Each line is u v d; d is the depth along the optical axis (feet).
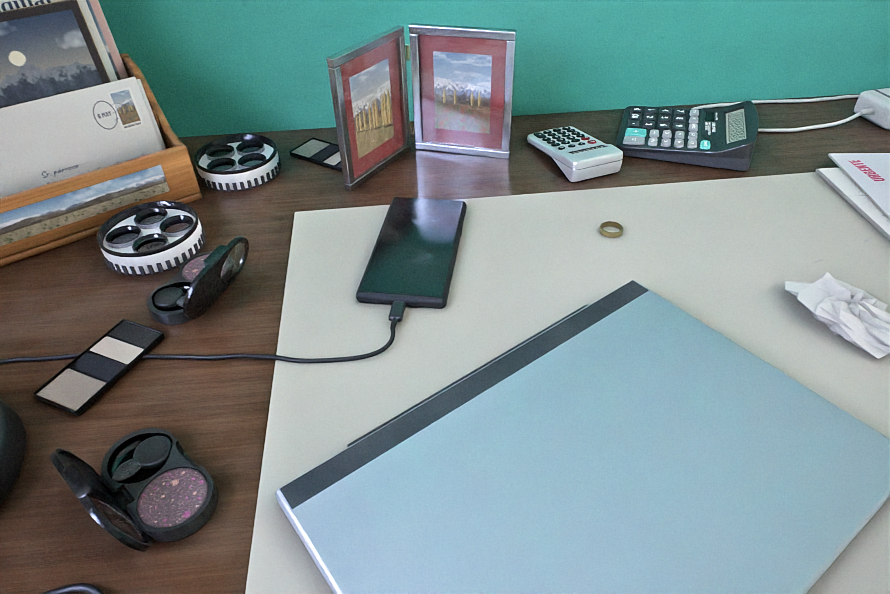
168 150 2.014
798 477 1.209
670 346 1.487
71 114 1.928
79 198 1.917
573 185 2.191
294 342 1.599
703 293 1.717
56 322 1.690
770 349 1.548
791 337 1.579
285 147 2.455
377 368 1.524
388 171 2.292
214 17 2.349
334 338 1.608
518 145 2.431
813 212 2.014
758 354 1.536
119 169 1.947
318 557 1.105
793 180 2.170
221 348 1.602
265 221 2.052
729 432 1.293
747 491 1.188
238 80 2.509
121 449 1.336
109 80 2.132
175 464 1.289
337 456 1.264
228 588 1.129
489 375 1.425
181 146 2.033
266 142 2.362
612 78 2.672
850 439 1.274
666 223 1.982
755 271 1.786
